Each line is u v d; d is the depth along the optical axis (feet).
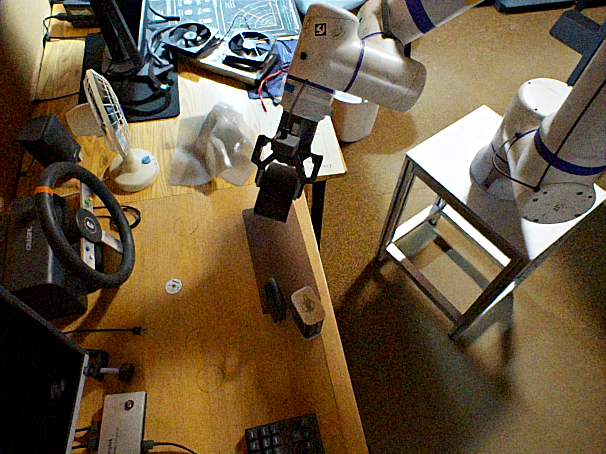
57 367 1.943
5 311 1.600
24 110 4.209
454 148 4.407
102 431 2.648
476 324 5.665
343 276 6.024
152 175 3.773
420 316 5.718
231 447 2.695
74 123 3.166
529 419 5.050
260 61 4.425
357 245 6.293
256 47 4.599
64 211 3.153
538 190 3.099
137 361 2.974
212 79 4.555
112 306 3.188
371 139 7.425
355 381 5.265
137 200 3.706
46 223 2.517
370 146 7.338
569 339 5.567
